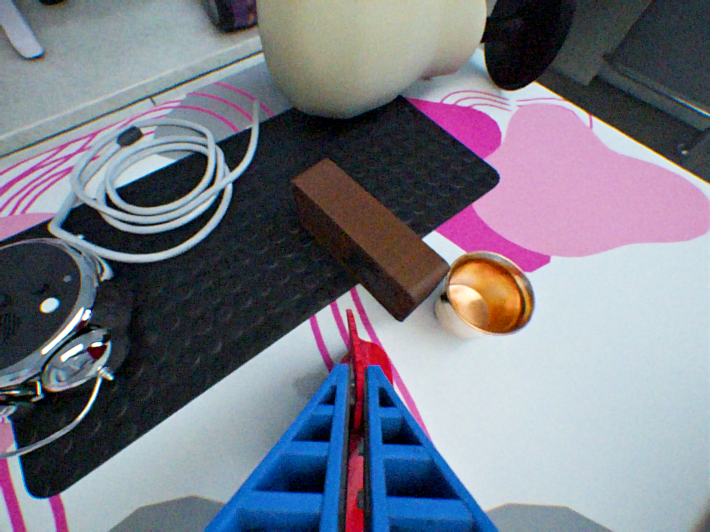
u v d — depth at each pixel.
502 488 0.219
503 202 0.336
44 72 0.470
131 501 0.213
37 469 0.218
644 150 0.375
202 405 0.241
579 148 0.375
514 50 0.371
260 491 0.057
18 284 0.217
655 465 0.226
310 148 0.365
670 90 1.524
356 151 0.364
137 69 0.476
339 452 0.062
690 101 1.491
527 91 0.425
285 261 0.296
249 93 0.417
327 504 0.052
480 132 0.387
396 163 0.356
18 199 0.331
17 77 0.463
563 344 0.266
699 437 0.235
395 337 0.267
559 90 1.666
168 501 0.214
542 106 0.411
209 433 0.232
